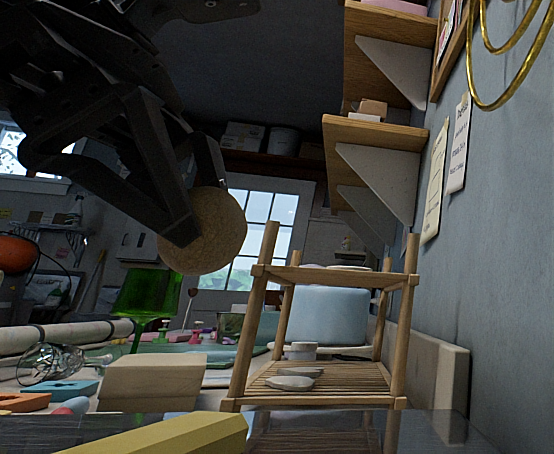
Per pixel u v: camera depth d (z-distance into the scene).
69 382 0.595
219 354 0.714
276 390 0.488
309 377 0.580
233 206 0.260
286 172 4.266
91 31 0.236
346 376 0.603
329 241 3.314
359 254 2.891
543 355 0.306
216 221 0.245
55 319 3.380
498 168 0.472
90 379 0.703
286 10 2.525
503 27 0.541
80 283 3.562
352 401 0.469
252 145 4.026
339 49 2.888
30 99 0.213
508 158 0.445
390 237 1.449
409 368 0.687
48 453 0.238
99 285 3.605
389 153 1.097
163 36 2.835
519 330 0.352
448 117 0.812
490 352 0.409
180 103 0.335
